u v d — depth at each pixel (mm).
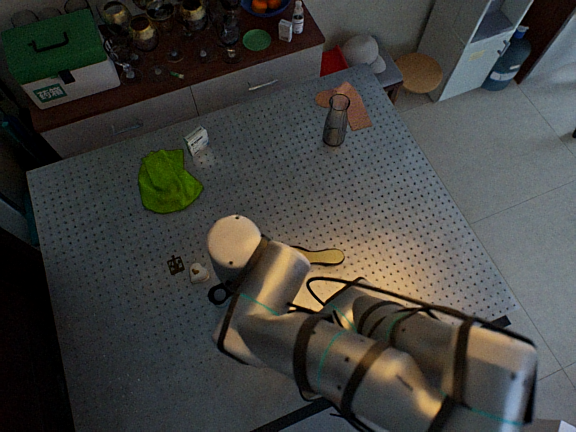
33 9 1579
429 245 1410
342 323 880
